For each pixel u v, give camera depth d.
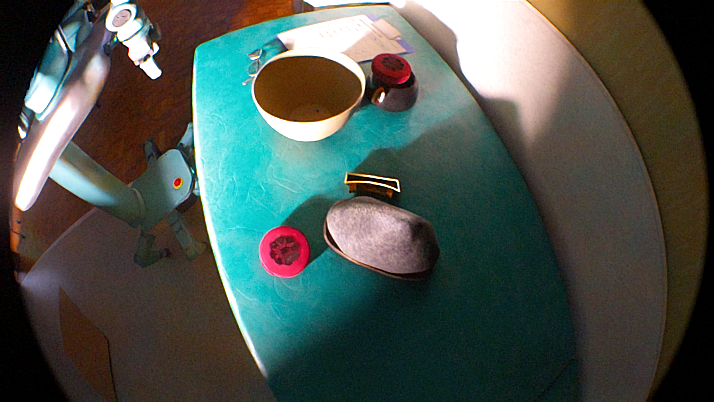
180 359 0.830
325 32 0.568
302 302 0.374
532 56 0.374
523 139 0.510
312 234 0.409
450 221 0.448
